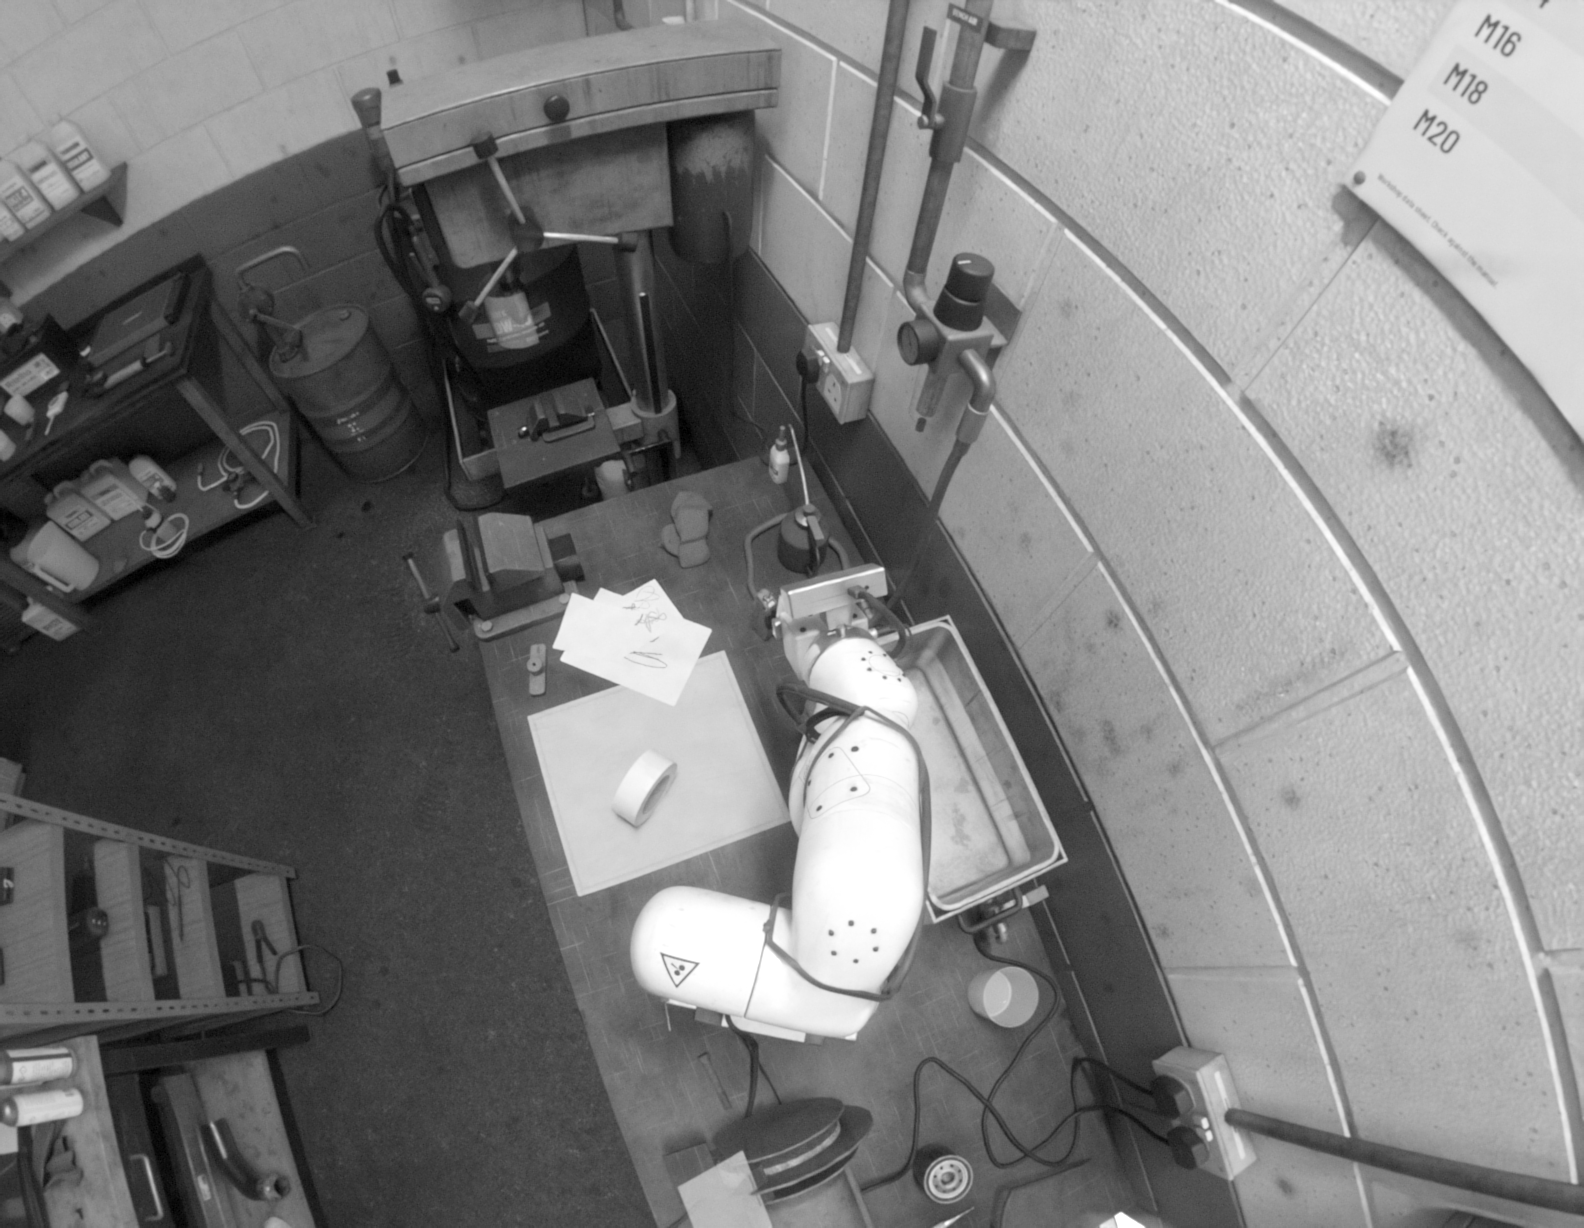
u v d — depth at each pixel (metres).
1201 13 0.216
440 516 2.225
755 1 0.634
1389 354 0.235
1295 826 0.419
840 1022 0.379
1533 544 0.191
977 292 0.501
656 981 0.397
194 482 2.110
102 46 0.823
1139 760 0.604
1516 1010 0.233
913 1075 0.819
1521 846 0.229
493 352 1.867
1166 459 0.442
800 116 0.701
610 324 2.563
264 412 2.244
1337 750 0.364
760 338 1.222
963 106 0.392
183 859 1.357
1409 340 0.219
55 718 1.995
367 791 1.887
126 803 1.875
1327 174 0.214
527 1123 1.572
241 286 1.484
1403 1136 0.323
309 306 1.931
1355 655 0.330
